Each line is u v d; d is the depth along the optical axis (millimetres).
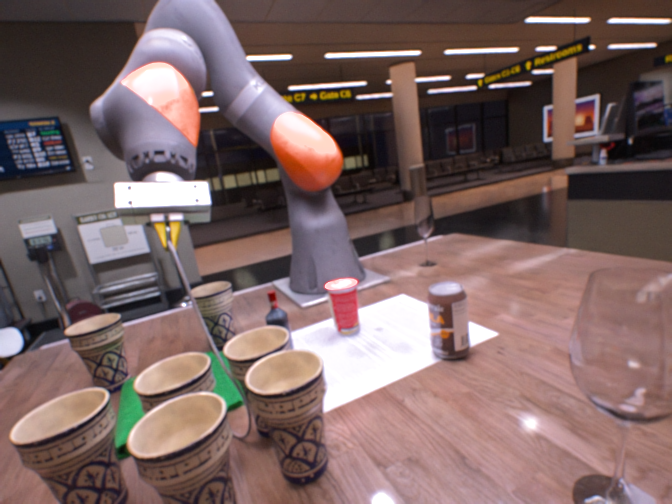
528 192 7977
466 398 509
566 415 451
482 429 450
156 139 529
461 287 600
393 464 419
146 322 1021
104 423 388
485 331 681
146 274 4007
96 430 378
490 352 611
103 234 3725
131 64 644
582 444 406
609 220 2728
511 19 5253
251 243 7070
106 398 400
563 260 990
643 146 3035
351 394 558
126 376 686
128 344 886
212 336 762
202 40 805
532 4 4784
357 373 611
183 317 1014
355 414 512
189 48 688
